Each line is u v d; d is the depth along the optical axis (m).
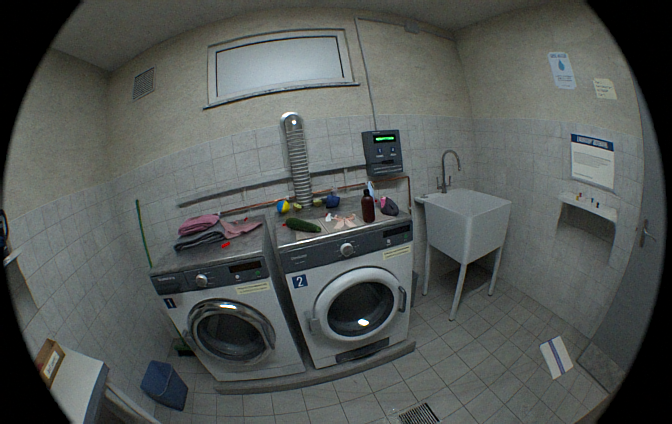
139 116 0.978
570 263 0.866
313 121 1.359
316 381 1.105
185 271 0.780
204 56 1.014
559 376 0.458
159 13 0.494
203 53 1.002
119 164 1.010
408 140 1.565
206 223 0.997
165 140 1.111
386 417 0.815
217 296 0.848
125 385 0.520
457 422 0.625
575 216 0.812
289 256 0.884
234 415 0.831
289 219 1.014
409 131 1.548
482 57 1.229
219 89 1.184
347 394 1.026
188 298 0.812
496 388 0.720
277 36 1.145
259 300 0.905
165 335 1.348
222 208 1.348
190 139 1.171
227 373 0.980
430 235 1.594
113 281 0.889
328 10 1.120
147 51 0.802
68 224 0.489
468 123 1.677
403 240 1.010
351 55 1.287
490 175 1.685
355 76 1.342
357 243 0.949
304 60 1.279
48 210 0.296
